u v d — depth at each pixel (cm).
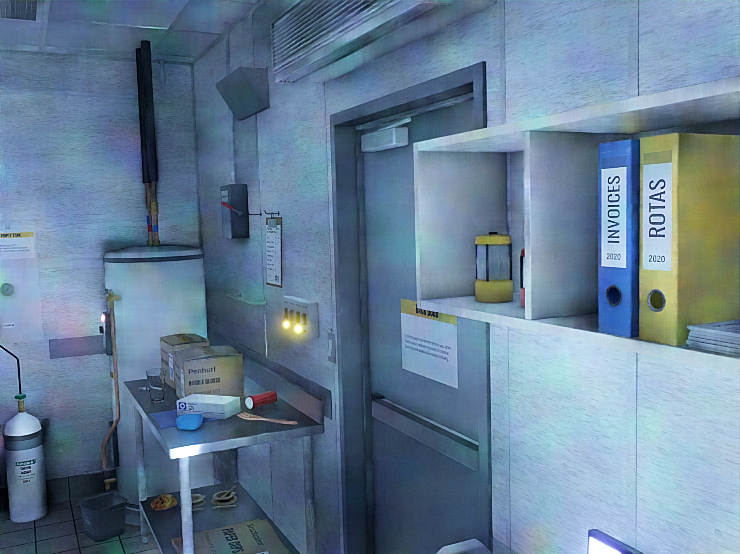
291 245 322.1
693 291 104.1
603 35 146.8
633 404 145.6
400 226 251.2
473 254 172.2
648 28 136.4
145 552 377.3
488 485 192.6
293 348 328.6
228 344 430.6
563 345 163.7
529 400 176.2
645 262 106.9
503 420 186.4
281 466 355.7
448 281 169.6
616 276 112.4
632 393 145.7
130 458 414.0
